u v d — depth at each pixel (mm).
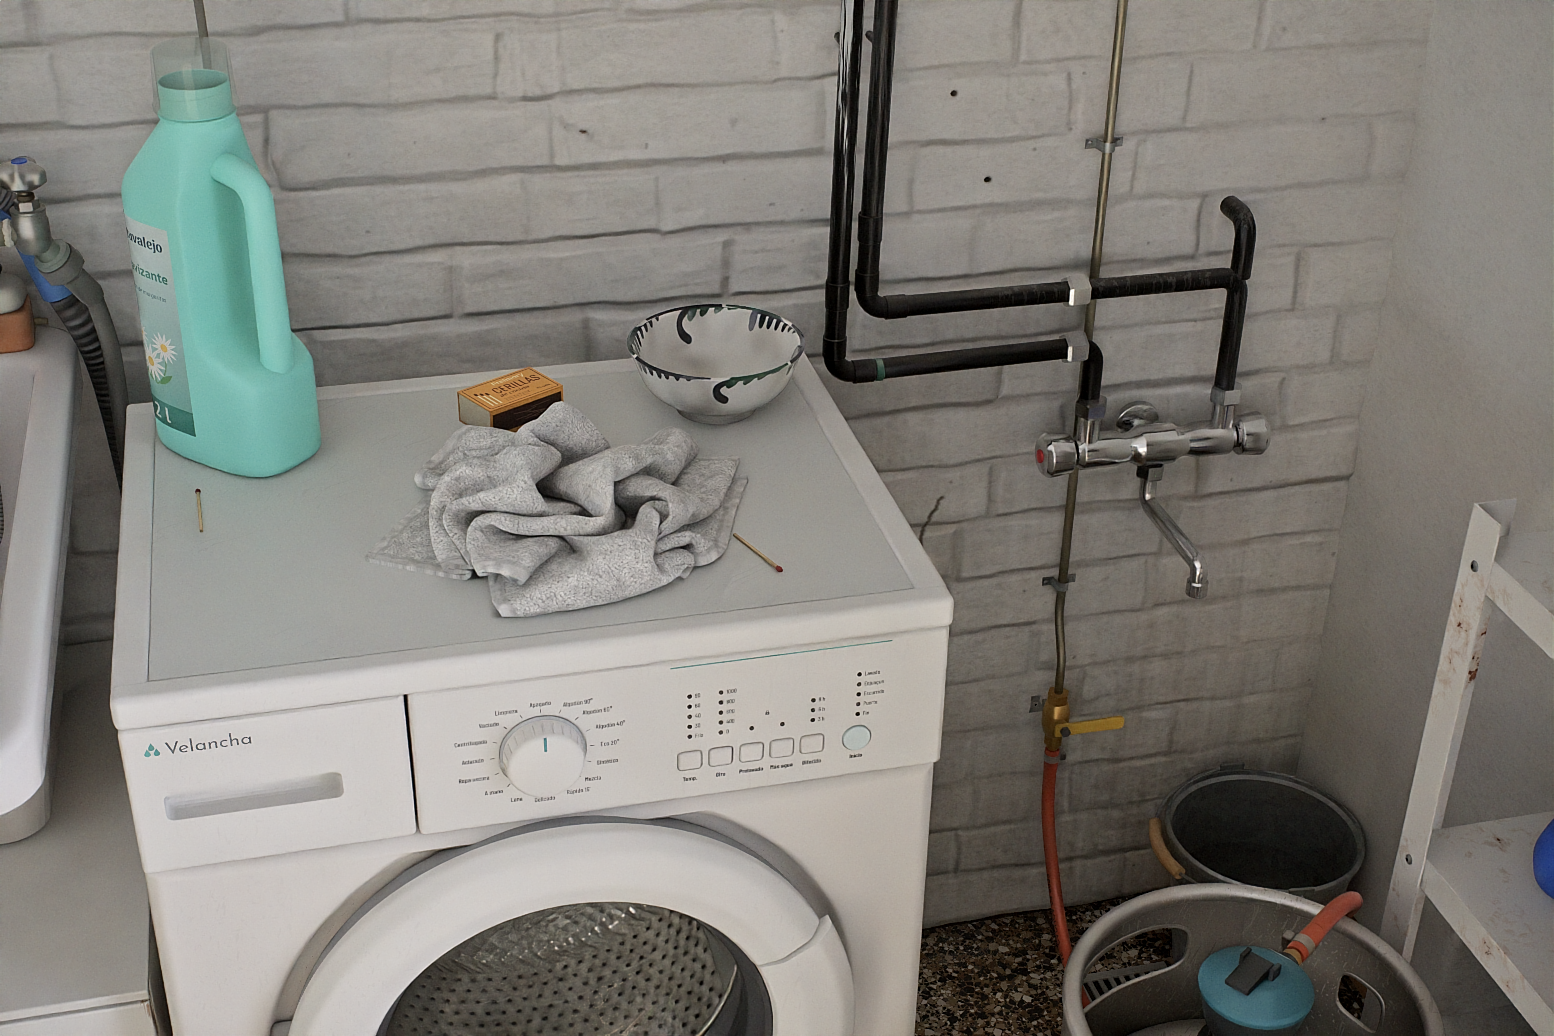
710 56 1868
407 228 1878
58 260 1685
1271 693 2434
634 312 1982
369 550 1553
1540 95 1878
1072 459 2106
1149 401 2186
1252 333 2168
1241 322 2096
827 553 1569
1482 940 1570
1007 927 2487
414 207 1869
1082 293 2025
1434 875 1630
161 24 1731
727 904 1562
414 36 1792
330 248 1868
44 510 1534
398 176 1850
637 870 1525
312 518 1602
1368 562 2281
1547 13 1855
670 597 1510
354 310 1904
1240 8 1979
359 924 1512
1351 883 2401
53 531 1516
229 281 1616
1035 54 1953
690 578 1534
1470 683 1600
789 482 1667
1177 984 1728
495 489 1532
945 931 2479
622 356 2000
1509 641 2023
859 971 1697
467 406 1733
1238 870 2484
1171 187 2058
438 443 1715
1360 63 2040
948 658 2283
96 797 1788
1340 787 2401
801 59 1891
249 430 1628
